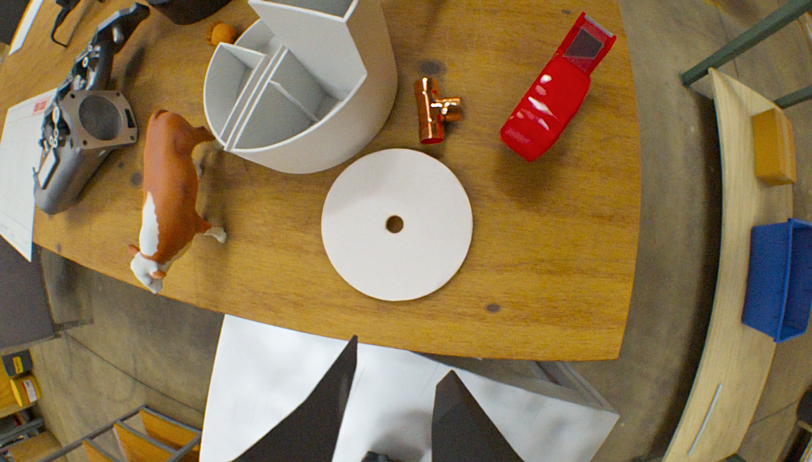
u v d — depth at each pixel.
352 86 0.181
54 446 1.298
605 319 0.201
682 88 0.887
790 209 0.617
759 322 0.559
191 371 1.125
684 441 0.679
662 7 0.888
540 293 0.208
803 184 0.738
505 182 0.212
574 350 0.204
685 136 0.890
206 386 1.115
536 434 0.264
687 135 0.888
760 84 0.795
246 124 0.160
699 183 0.880
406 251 0.208
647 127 0.916
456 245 0.204
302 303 0.229
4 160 0.329
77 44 0.289
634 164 0.199
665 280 0.901
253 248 0.234
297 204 0.230
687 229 0.889
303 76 0.186
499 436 0.077
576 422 0.258
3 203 0.323
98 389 1.237
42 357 1.365
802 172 0.739
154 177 0.171
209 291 0.239
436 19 0.219
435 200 0.206
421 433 0.278
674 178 0.899
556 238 0.207
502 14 0.213
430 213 0.207
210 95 0.200
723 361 0.671
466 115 0.216
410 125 0.221
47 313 0.920
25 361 1.322
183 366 1.131
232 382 0.304
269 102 0.169
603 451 0.910
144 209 0.168
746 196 0.670
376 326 0.222
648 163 0.917
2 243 0.723
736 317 0.669
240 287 0.236
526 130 0.158
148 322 1.159
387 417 0.283
